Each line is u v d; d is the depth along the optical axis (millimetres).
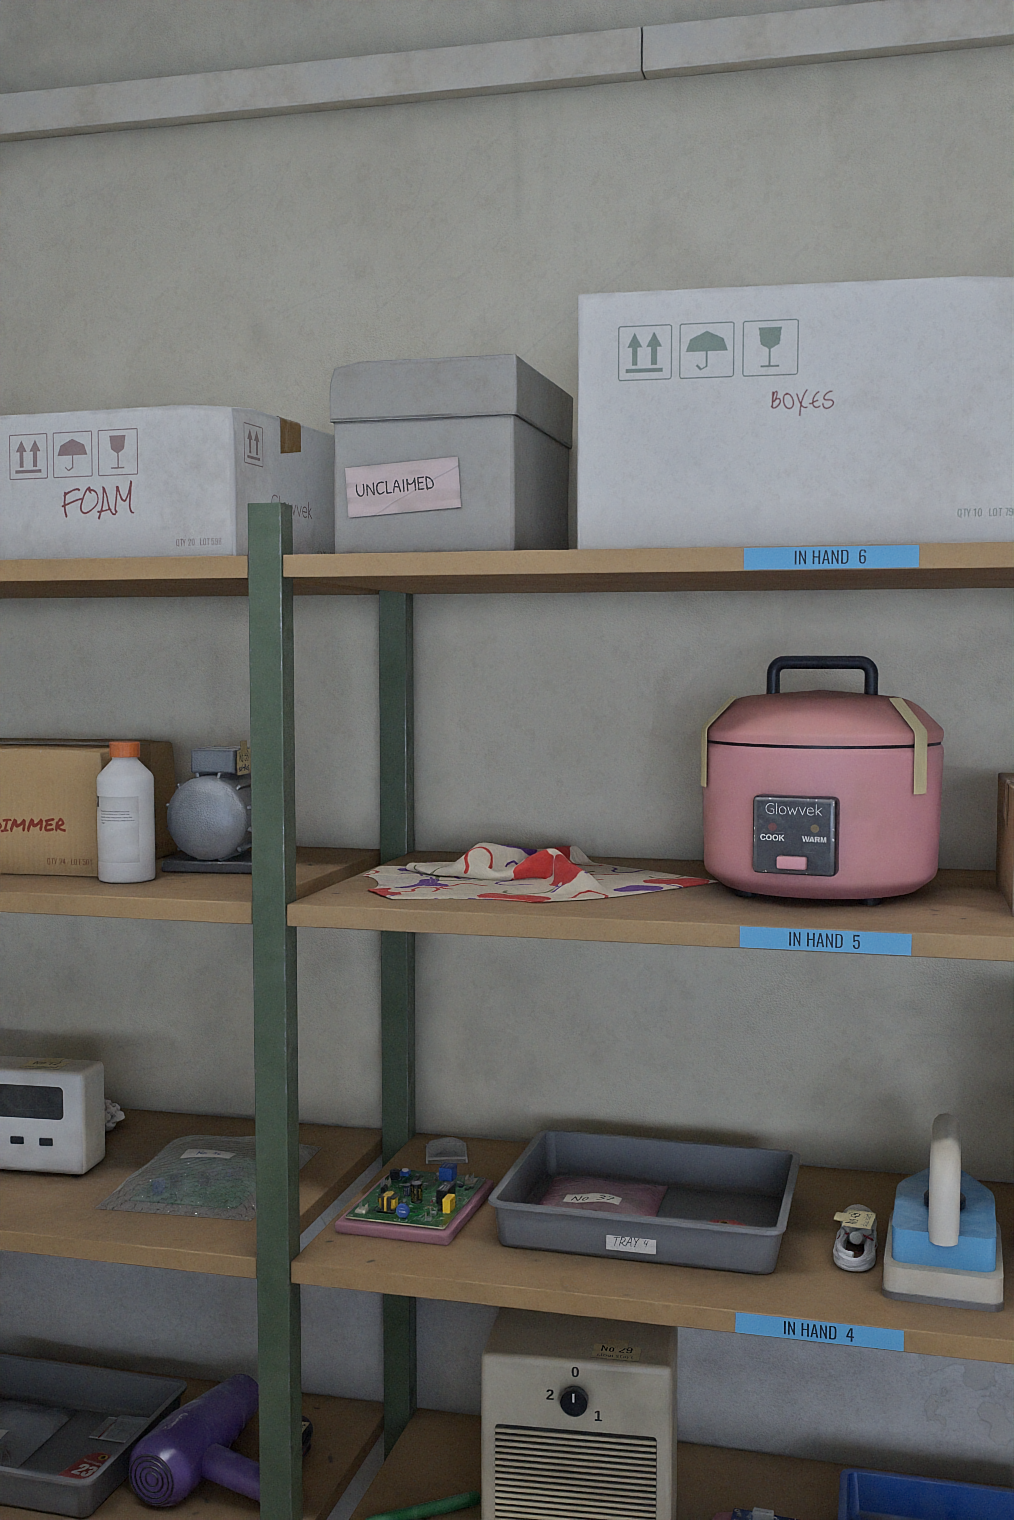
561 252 1740
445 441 1462
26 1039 1991
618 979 1783
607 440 1368
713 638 1726
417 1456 1762
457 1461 1751
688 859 1752
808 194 1666
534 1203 1606
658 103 1700
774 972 1736
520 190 1747
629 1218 1444
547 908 1409
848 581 1486
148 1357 1978
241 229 1836
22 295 1917
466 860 1576
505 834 1805
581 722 1772
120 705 1923
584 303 1363
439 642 1810
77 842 1608
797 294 1326
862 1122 1722
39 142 1896
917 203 1638
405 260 1787
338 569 1396
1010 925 1321
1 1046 2002
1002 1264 1380
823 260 1667
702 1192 1639
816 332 1325
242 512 1500
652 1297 1377
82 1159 1680
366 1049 1870
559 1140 1699
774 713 1421
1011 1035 1674
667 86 1696
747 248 1687
